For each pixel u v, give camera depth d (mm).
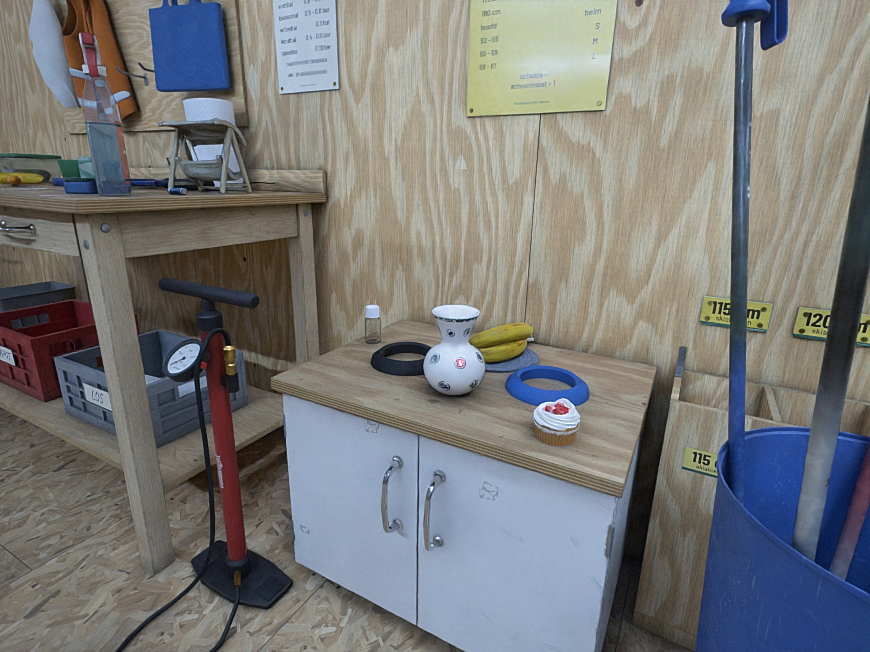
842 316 361
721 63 831
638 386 887
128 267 1898
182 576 1067
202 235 1049
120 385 938
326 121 1265
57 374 1447
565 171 999
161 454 1173
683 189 903
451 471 760
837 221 806
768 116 817
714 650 556
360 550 917
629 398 838
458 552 795
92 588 1034
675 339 974
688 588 896
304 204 1289
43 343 1396
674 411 831
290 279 1473
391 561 881
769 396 857
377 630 948
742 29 543
